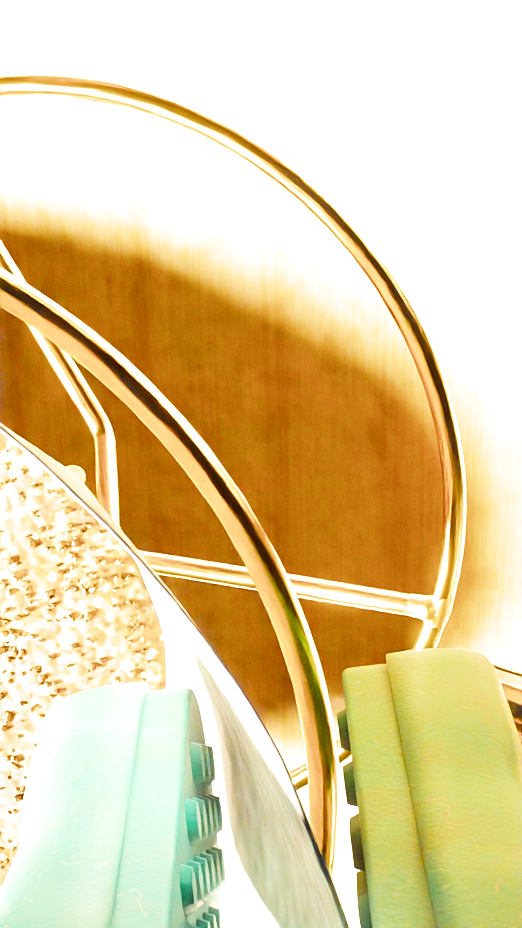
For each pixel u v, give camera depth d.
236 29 0.264
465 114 0.256
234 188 0.277
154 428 0.126
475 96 0.254
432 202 0.265
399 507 0.294
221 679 0.114
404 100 0.259
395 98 0.259
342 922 0.102
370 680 0.122
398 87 0.258
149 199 0.285
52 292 0.302
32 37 0.279
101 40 0.274
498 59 0.250
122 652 0.155
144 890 0.098
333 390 0.288
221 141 0.181
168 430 0.126
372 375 0.284
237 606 0.320
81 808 0.108
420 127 0.260
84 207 0.291
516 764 0.109
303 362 0.288
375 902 0.094
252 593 0.317
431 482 0.289
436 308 0.273
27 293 0.126
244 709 0.105
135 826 0.105
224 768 0.134
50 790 0.112
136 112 0.278
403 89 0.258
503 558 0.291
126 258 0.292
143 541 0.321
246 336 0.290
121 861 0.101
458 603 0.299
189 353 0.296
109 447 0.196
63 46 0.278
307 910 0.114
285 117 0.268
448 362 0.277
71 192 0.290
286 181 0.180
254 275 0.284
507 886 0.092
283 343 0.288
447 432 0.185
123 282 0.295
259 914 0.126
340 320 0.281
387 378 0.283
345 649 0.314
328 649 0.316
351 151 0.266
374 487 0.294
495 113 0.254
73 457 0.318
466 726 0.112
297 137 0.269
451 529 0.189
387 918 0.092
